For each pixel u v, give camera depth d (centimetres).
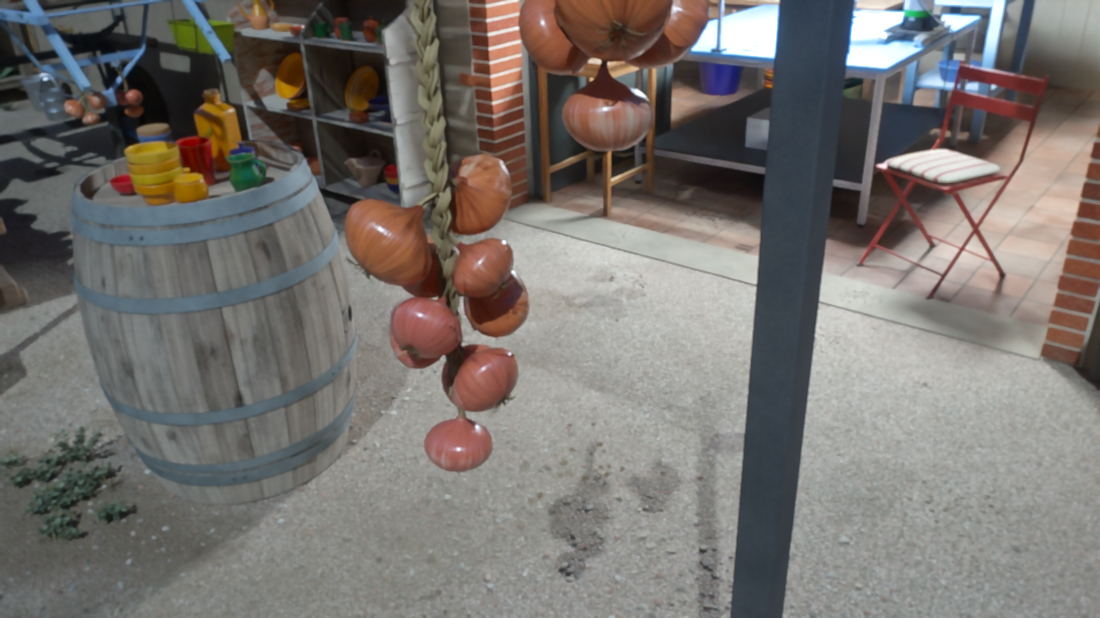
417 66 86.8
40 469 264.7
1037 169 481.4
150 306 214.9
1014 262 374.5
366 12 447.7
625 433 274.2
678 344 323.5
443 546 231.4
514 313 98.7
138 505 251.8
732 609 86.7
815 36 60.3
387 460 266.5
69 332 352.4
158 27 598.8
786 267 68.5
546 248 410.4
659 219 436.7
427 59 85.5
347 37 426.6
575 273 383.6
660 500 244.6
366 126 434.7
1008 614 203.2
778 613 86.4
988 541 224.9
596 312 349.4
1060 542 223.4
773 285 69.9
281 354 229.8
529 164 465.0
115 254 213.7
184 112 619.0
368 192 461.6
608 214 443.1
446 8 422.5
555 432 276.1
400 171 428.8
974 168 338.5
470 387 94.8
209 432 231.2
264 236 220.7
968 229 409.1
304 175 235.6
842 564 219.7
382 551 230.6
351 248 88.6
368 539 235.0
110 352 224.9
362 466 264.2
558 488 251.0
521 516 240.8
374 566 225.6
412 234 87.5
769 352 72.5
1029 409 276.8
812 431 271.0
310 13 476.6
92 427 289.5
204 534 239.5
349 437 278.3
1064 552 220.2
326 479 259.2
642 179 493.3
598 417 282.7
